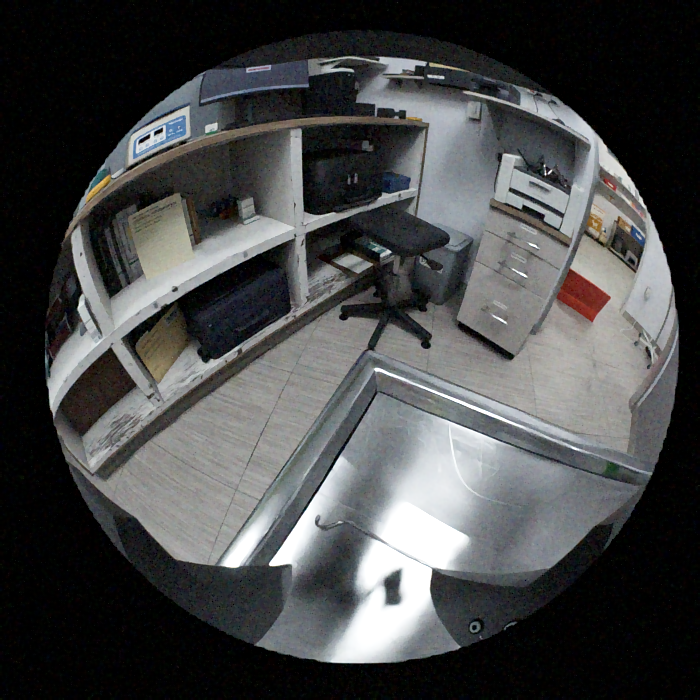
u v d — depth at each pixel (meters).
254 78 0.725
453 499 0.161
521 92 0.707
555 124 0.571
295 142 0.815
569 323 1.701
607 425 1.121
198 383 1.085
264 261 1.248
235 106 0.902
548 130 0.794
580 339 1.594
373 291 1.760
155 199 0.727
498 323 1.309
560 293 1.856
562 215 0.798
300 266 1.222
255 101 0.958
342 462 0.177
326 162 1.011
